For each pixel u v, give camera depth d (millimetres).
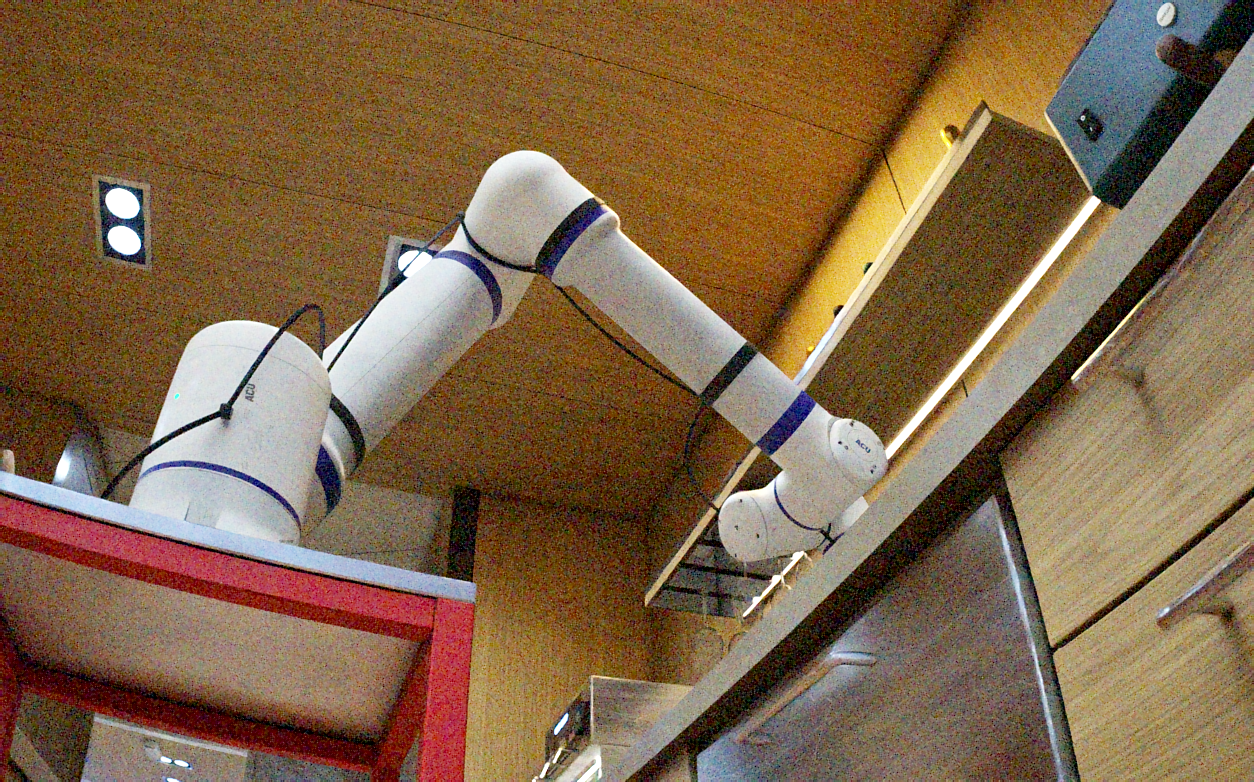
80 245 2443
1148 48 797
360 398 1062
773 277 2663
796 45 2097
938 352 1720
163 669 725
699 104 2221
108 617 651
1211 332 464
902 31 2063
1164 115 782
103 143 2183
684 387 1306
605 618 3252
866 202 2355
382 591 598
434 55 2086
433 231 2496
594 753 2365
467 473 3337
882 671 725
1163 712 437
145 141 2195
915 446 1919
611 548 3453
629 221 2496
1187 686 425
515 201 1236
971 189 1429
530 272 1315
